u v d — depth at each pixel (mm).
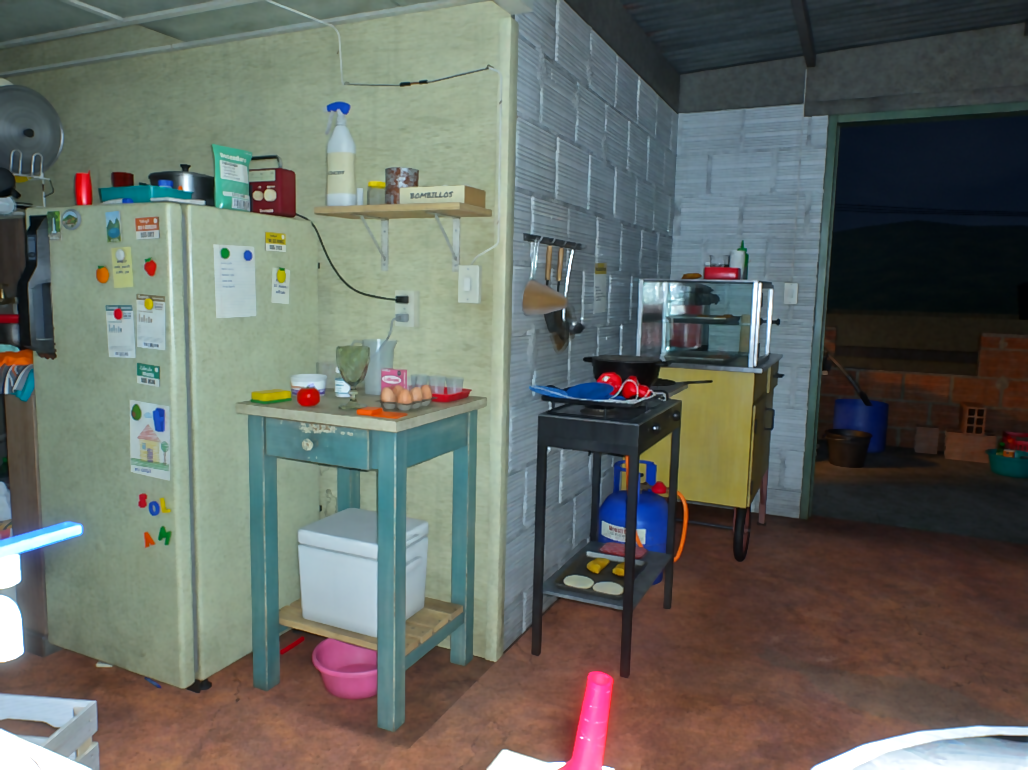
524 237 2295
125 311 1970
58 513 2178
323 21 2302
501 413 2247
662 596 2877
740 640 2527
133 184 2822
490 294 2225
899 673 2330
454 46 2195
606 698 376
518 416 2369
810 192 3745
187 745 1884
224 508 2111
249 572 2219
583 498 3013
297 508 2393
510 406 2314
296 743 1903
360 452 1896
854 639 2555
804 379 3842
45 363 2135
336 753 1865
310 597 2138
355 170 2387
